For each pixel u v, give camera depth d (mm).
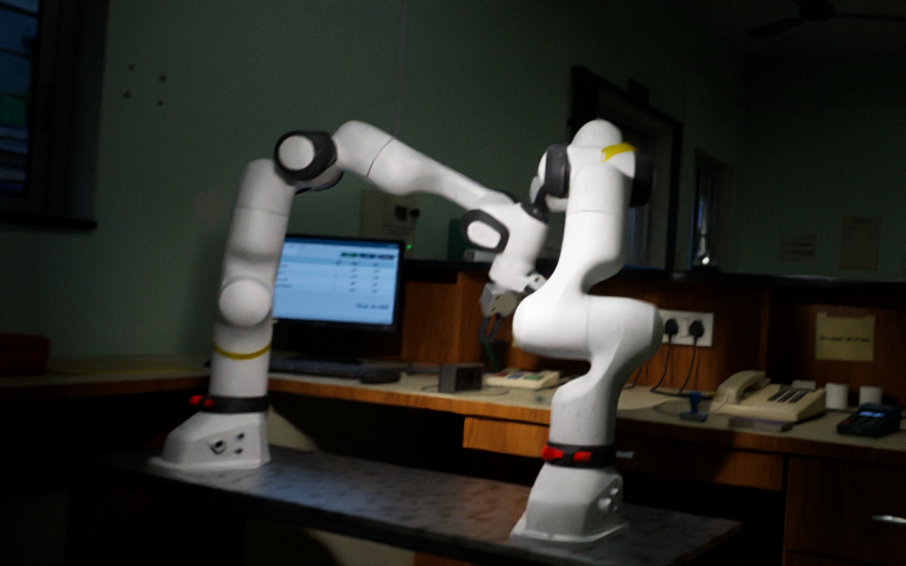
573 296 1510
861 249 7076
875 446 1611
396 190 1925
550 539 1390
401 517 1503
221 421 1818
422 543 1443
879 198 7040
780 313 2345
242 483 1682
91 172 2432
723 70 6919
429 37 3676
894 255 6978
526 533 1421
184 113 2660
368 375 2107
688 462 1757
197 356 2584
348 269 2603
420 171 1933
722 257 7303
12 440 2228
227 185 2810
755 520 2390
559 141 4681
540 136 4505
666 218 6036
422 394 1990
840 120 7183
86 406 2367
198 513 2199
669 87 5972
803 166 7283
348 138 1889
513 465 2680
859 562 1632
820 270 7195
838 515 1642
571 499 1422
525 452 1897
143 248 2560
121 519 2300
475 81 3980
